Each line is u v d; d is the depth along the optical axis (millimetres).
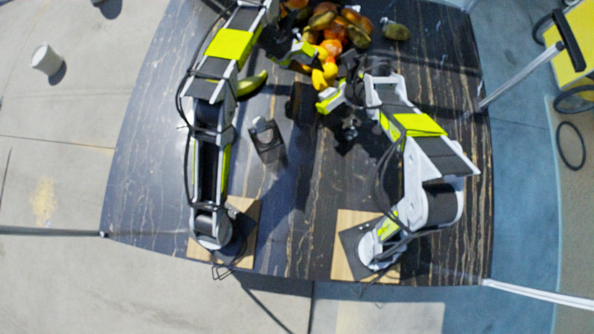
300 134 787
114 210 727
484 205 731
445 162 298
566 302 361
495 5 2018
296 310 1410
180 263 1470
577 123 1708
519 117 1715
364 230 690
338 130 790
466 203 733
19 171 1602
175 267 1463
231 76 424
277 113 803
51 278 1400
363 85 581
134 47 1863
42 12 2079
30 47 1944
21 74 1857
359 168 762
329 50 804
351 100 615
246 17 487
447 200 312
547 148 1653
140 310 1385
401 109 444
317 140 782
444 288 1426
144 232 712
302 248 707
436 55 863
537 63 516
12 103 1773
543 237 1481
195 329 1369
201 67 424
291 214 730
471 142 782
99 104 1739
